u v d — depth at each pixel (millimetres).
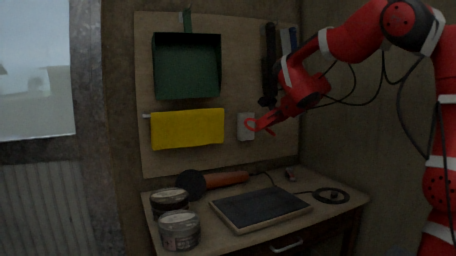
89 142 957
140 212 1031
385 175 846
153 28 920
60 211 953
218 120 1012
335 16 987
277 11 1133
